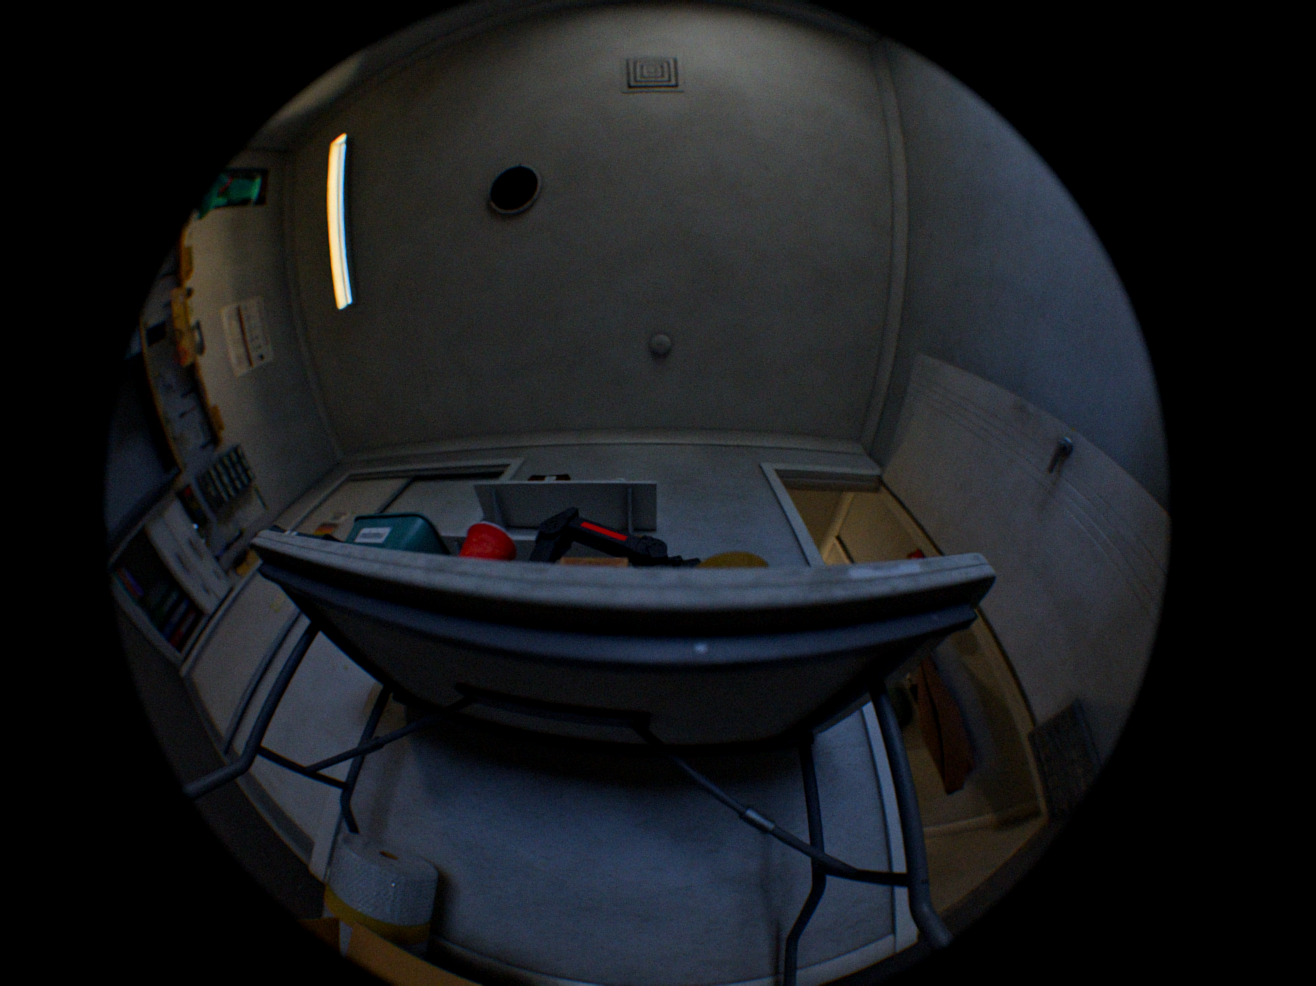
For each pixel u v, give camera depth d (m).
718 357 1.645
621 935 0.217
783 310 1.426
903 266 1.042
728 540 1.202
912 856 0.092
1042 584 0.435
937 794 0.629
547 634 0.240
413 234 1.127
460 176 0.932
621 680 0.309
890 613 0.224
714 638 0.234
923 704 0.913
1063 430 0.337
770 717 0.407
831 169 0.812
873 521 1.791
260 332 0.943
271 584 0.929
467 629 0.239
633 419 1.921
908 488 1.304
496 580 0.239
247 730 0.336
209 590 0.595
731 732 0.464
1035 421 0.463
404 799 0.409
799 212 1.044
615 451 1.866
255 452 1.163
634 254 1.315
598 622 0.237
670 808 0.480
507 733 0.552
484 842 0.375
